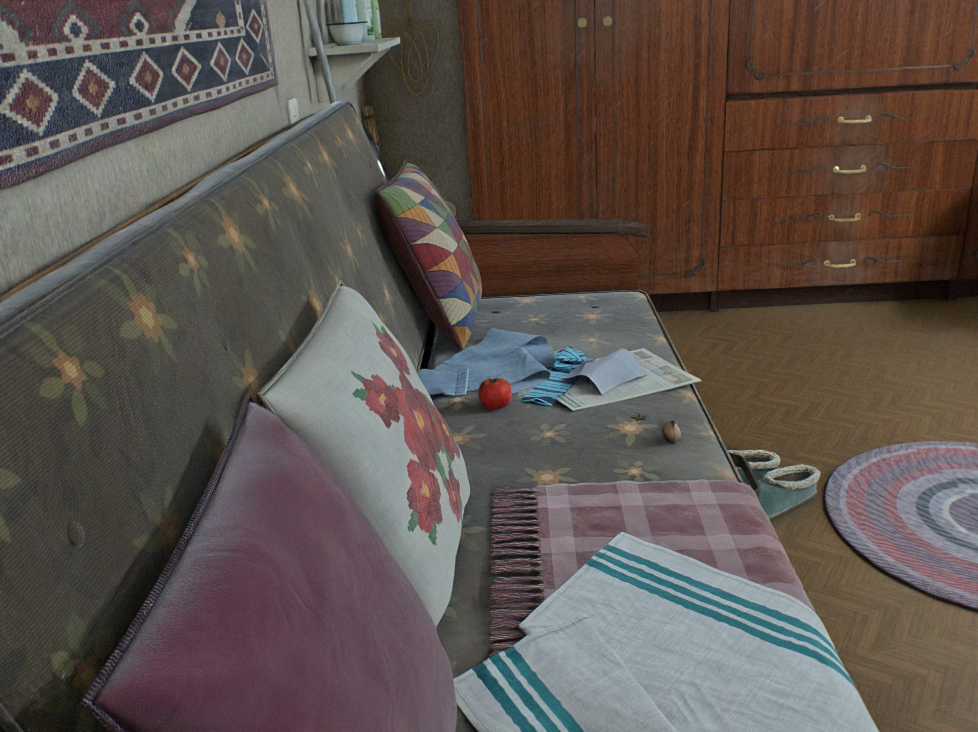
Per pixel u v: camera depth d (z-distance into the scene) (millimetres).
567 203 3080
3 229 902
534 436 1499
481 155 3019
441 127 3411
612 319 2032
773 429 2362
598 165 3025
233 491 704
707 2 2808
